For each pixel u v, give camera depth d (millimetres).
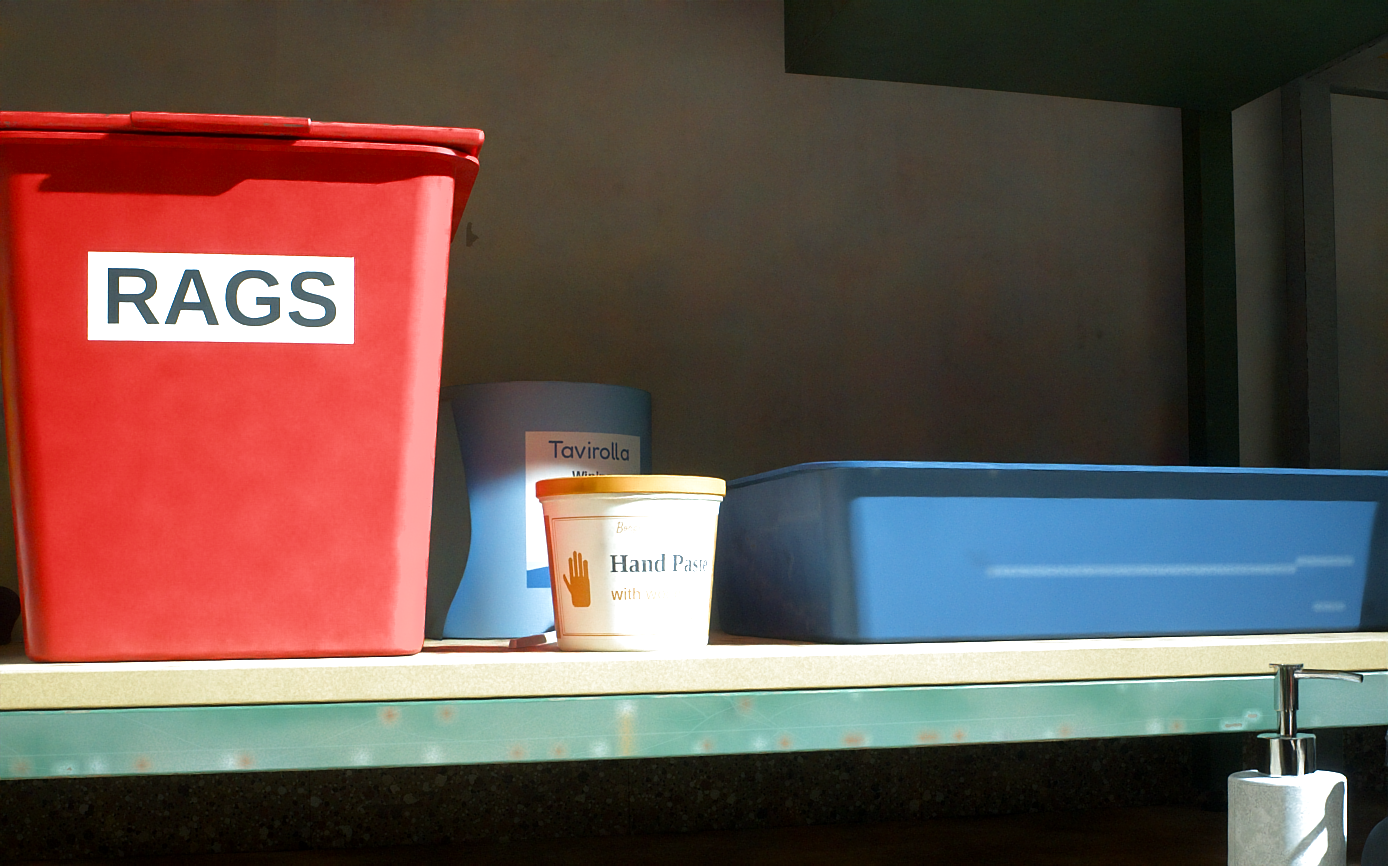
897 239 1736
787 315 1701
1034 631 1166
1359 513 1246
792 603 1213
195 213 949
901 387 1738
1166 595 1198
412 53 1588
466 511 1329
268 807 1537
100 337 937
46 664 938
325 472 981
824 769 1699
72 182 927
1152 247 1825
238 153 953
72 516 940
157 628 958
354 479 987
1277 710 1030
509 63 1616
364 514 990
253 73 1543
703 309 1675
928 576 1135
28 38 1481
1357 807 1765
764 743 989
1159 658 1069
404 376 992
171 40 1520
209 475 961
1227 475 1205
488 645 1200
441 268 1003
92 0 1498
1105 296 1808
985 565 1149
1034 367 1783
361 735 920
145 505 952
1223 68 1528
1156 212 1826
